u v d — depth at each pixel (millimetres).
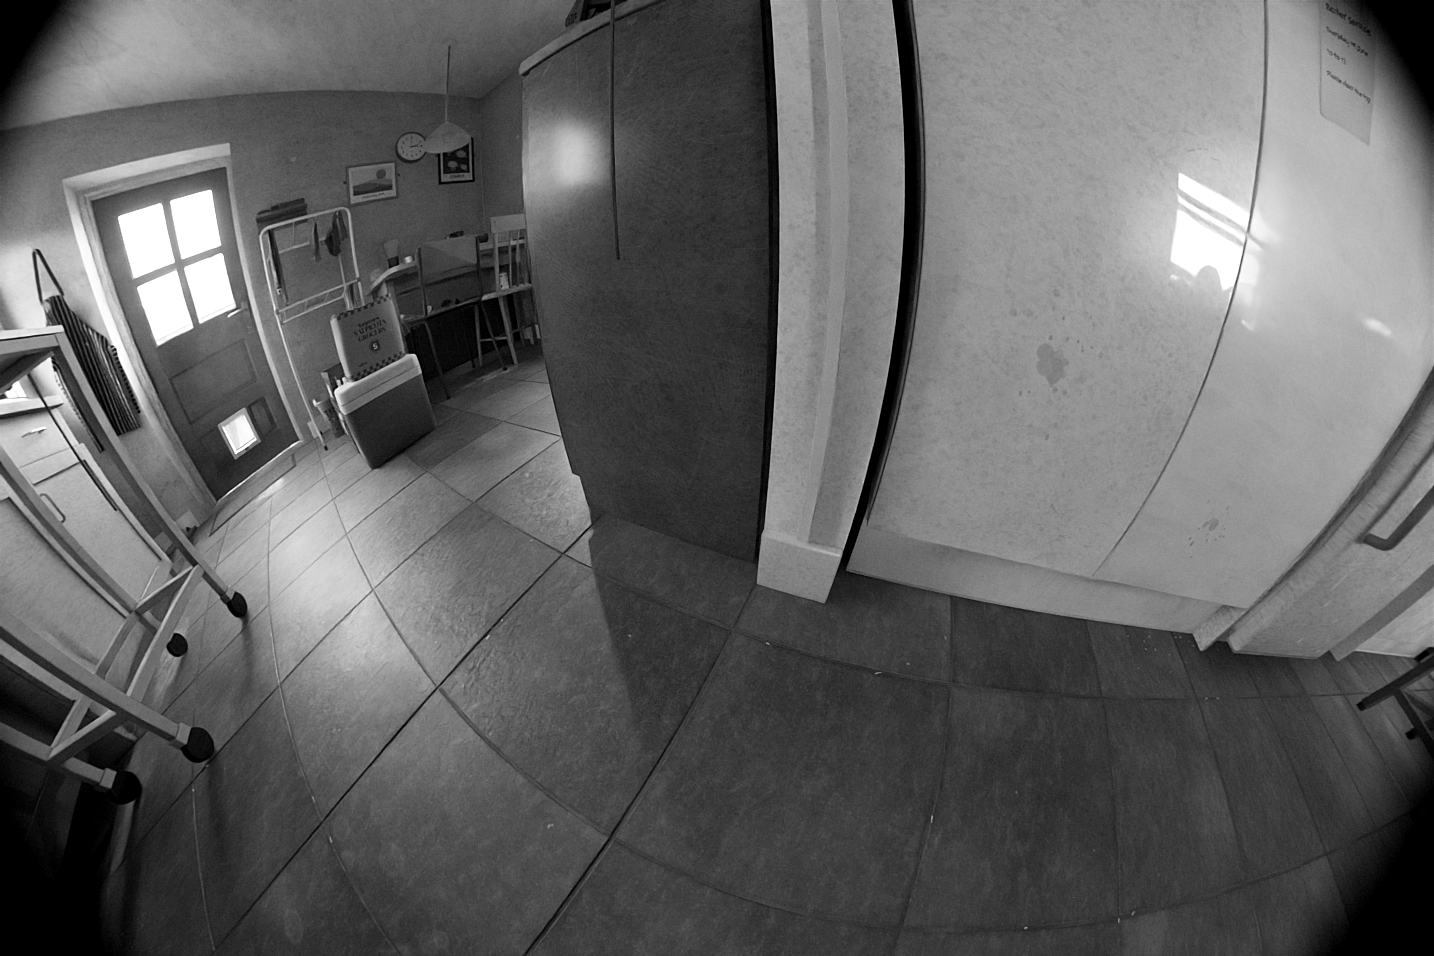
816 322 322
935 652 410
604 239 386
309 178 594
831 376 333
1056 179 134
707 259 354
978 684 346
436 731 290
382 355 844
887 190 219
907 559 498
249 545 466
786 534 490
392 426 932
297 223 671
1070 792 148
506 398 1324
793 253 293
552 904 135
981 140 153
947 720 316
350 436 962
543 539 644
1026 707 286
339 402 730
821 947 100
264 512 624
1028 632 389
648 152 296
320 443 1153
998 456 310
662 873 191
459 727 307
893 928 101
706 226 331
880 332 299
